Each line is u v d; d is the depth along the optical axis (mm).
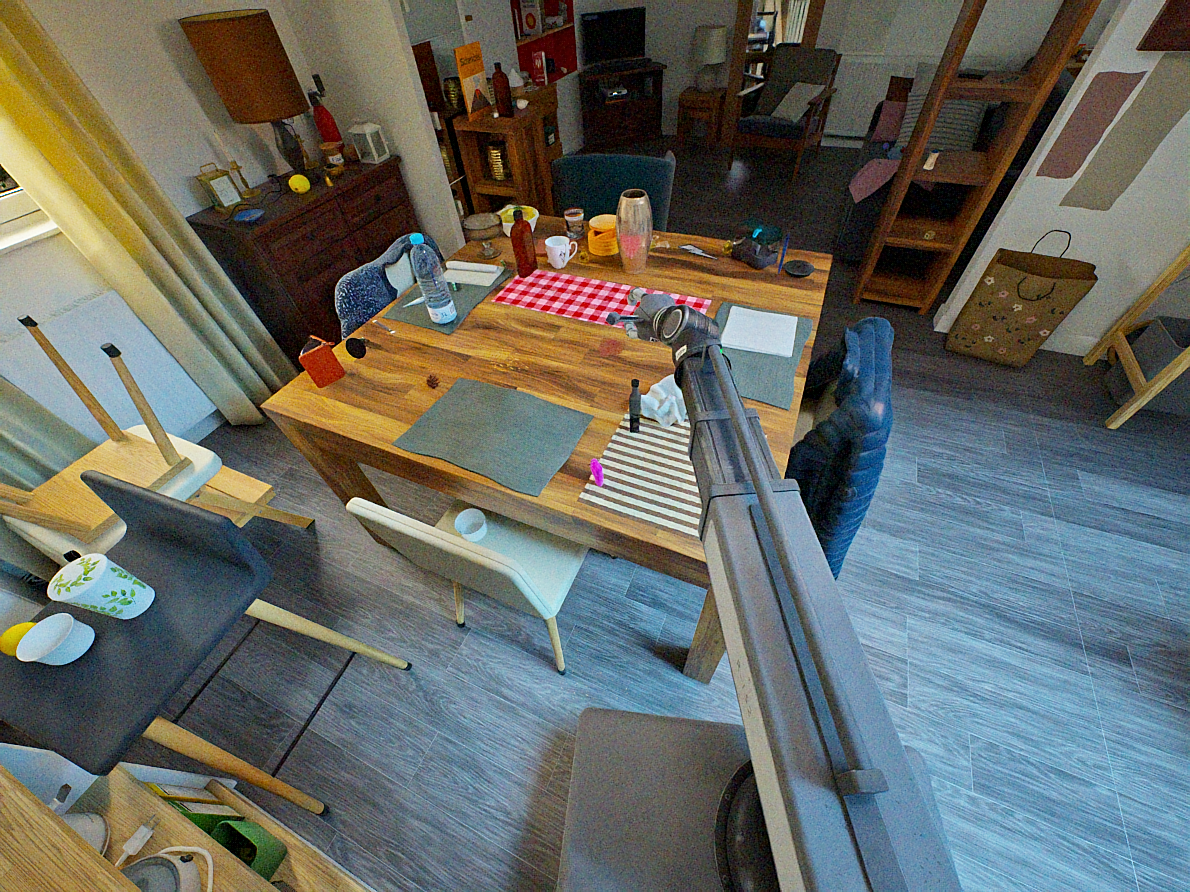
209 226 1912
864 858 287
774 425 1118
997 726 1330
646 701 1419
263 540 1874
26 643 823
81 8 1577
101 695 811
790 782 316
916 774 440
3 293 1590
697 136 4934
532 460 1082
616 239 1547
